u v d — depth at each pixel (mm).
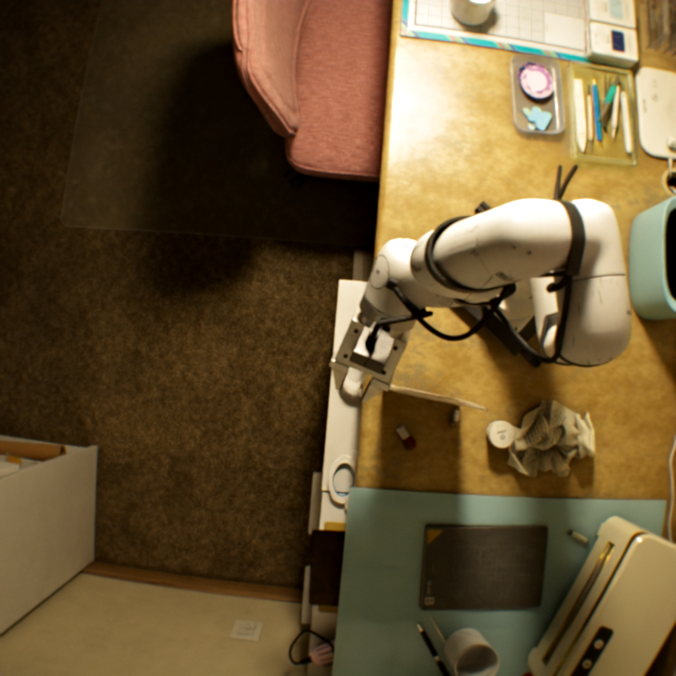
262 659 1354
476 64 1161
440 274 701
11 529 1297
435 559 1111
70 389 1854
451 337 767
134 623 1456
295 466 1847
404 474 1132
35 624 1338
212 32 1897
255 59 1086
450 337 767
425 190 1151
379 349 792
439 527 1114
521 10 1160
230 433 1850
